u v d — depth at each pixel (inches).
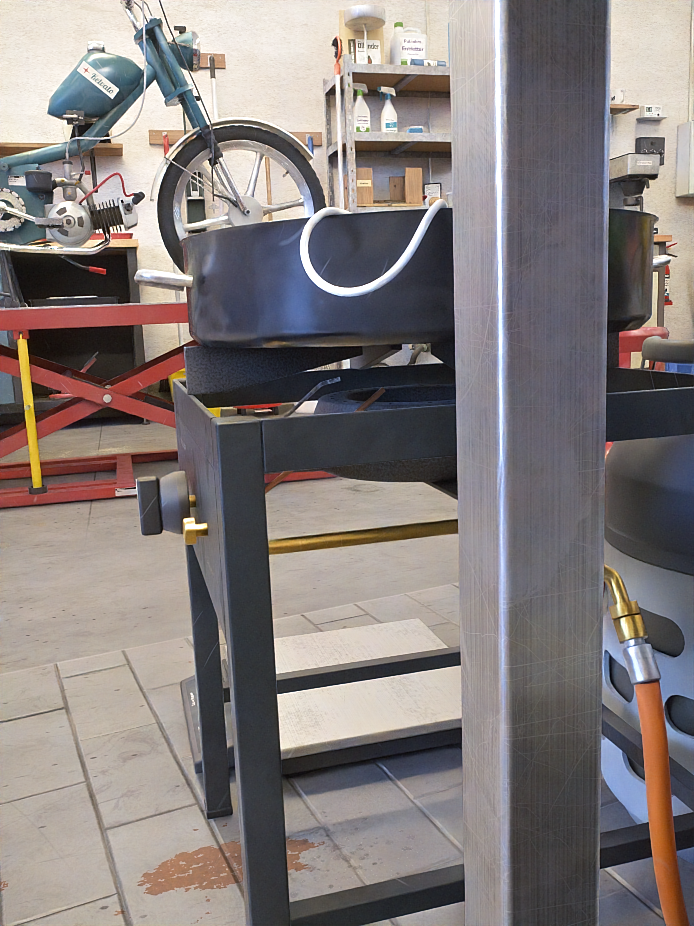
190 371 23.89
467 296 11.14
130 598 59.85
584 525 11.04
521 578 10.92
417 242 16.95
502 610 11.00
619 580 20.18
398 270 16.90
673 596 27.44
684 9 195.11
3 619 56.66
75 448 133.07
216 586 20.43
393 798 33.99
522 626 11.04
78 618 56.24
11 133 162.27
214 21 168.69
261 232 19.78
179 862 30.55
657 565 27.78
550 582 11.05
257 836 19.19
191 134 102.42
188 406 24.21
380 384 32.91
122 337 173.45
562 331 10.51
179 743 39.13
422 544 70.43
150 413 97.23
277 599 58.33
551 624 11.15
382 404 23.38
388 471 23.30
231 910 27.97
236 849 31.15
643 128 197.19
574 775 11.65
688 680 27.43
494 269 10.29
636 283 21.14
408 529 20.72
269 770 19.01
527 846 11.63
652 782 19.40
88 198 98.28
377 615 54.45
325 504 86.69
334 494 91.29
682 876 28.68
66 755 38.46
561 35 9.89
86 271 169.56
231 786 35.35
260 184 176.15
